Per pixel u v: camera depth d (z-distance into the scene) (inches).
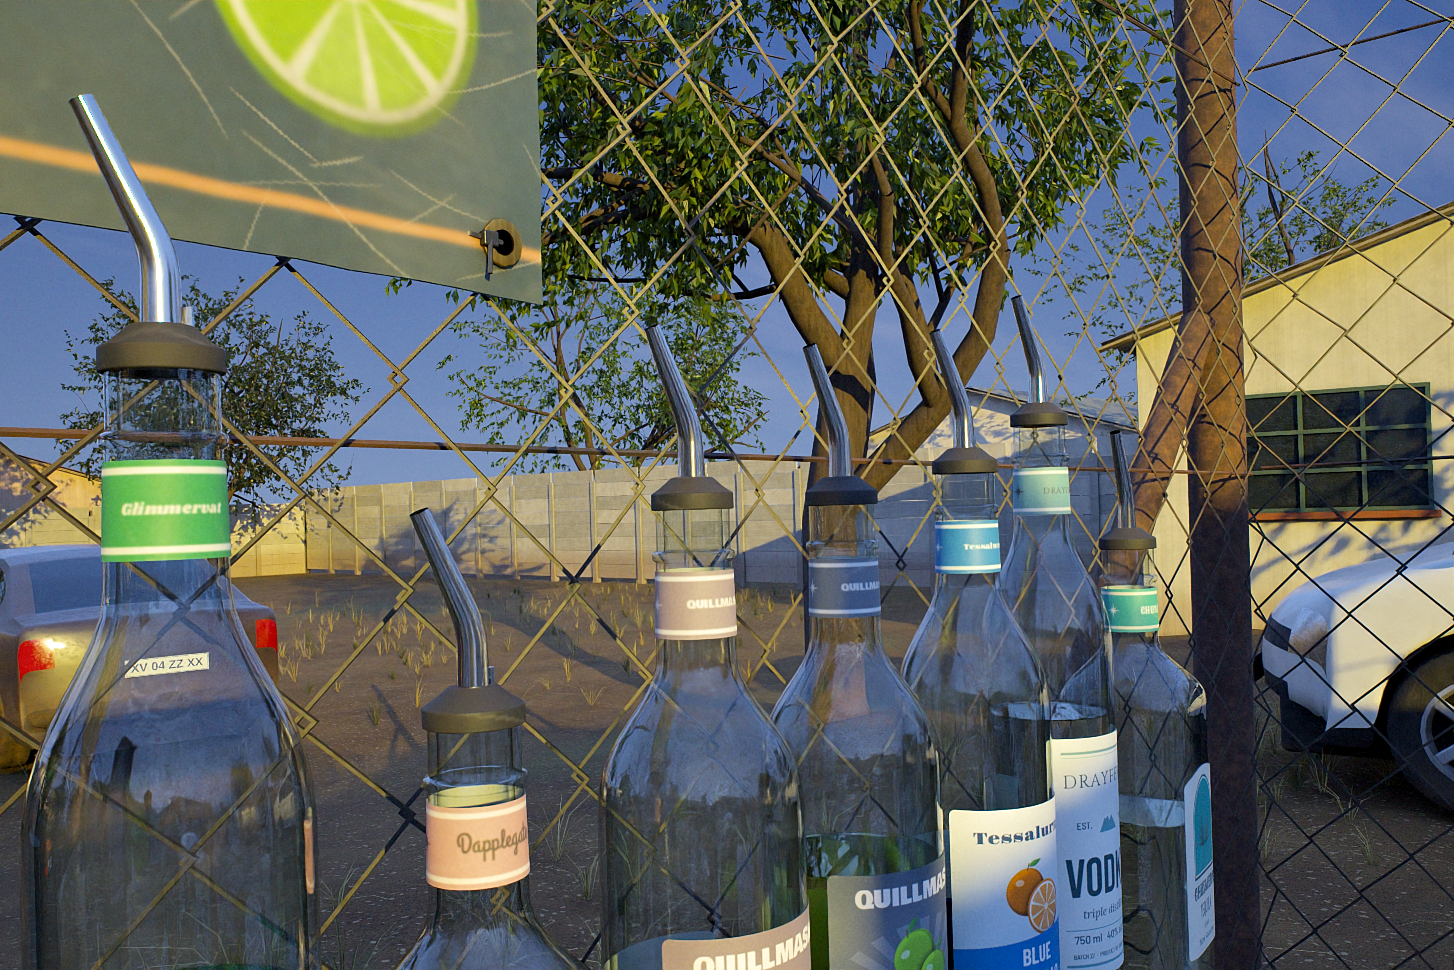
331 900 141.35
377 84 19.55
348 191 19.09
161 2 16.91
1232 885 49.09
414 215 20.04
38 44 15.71
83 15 16.17
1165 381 47.36
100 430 16.59
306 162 18.50
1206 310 49.48
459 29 20.80
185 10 17.17
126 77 16.53
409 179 20.02
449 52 20.66
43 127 15.75
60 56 15.93
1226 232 46.94
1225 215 49.34
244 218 17.77
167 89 16.91
